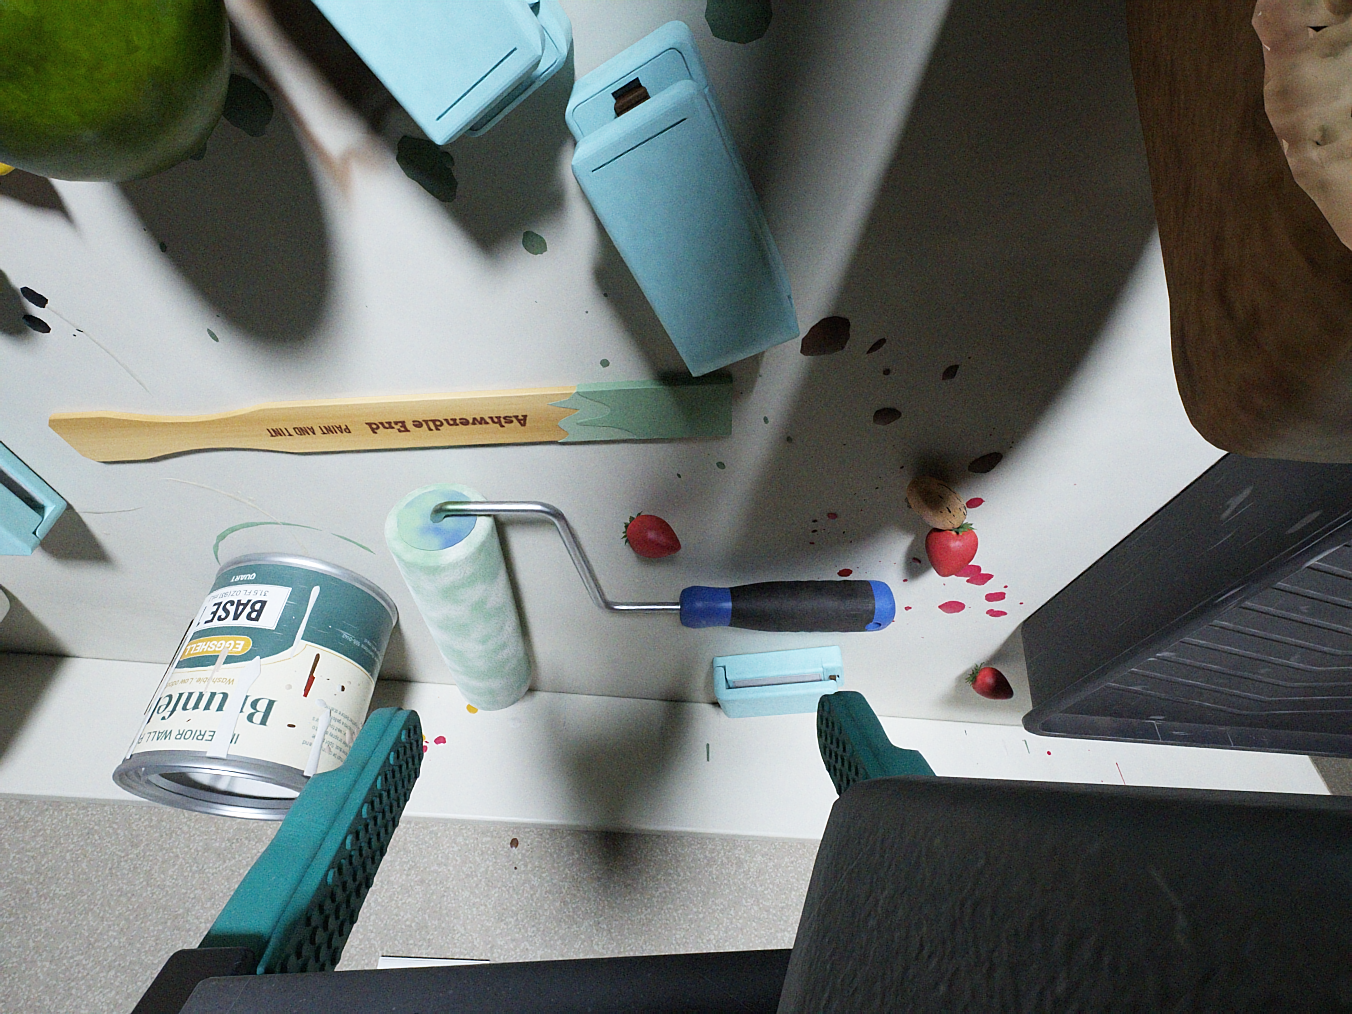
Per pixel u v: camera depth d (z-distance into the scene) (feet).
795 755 1.680
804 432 0.932
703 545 1.163
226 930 0.343
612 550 1.183
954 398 0.874
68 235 0.721
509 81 0.492
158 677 1.606
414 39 0.472
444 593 1.006
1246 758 1.832
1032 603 1.291
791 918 1.510
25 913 1.346
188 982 0.305
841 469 0.993
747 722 1.719
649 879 1.524
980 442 0.939
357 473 1.031
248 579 1.183
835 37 0.557
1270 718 1.290
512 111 0.610
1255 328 0.264
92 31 0.398
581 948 1.425
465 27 0.465
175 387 0.896
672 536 1.041
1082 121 0.604
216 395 0.906
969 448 0.949
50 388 0.904
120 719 1.536
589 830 1.557
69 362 0.866
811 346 0.810
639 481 1.028
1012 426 0.912
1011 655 1.474
